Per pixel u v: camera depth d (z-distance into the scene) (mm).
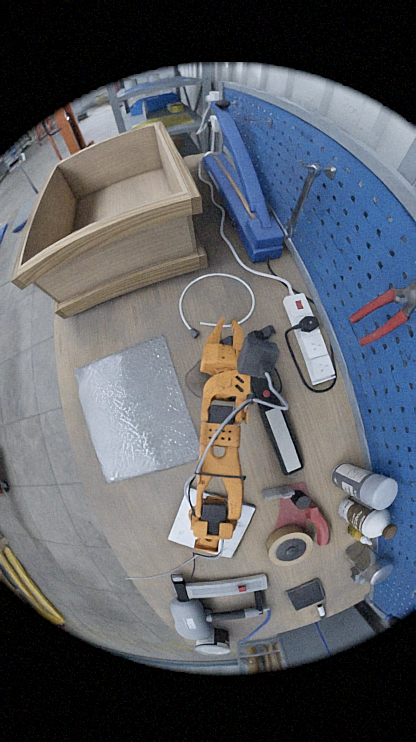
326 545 481
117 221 329
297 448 510
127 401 547
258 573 467
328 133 211
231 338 537
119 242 402
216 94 419
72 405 542
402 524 325
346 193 286
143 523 493
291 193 451
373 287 336
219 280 603
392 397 361
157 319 583
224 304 591
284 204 508
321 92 190
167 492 511
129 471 517
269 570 469
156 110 830
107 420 538
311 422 543
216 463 305
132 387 553
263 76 261
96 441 528
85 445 525
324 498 509
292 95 290
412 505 300
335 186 301
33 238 360
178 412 545
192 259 521
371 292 346
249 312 588
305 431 539
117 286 517
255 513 503
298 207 384
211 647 291
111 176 595
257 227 517
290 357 569
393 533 299
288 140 327
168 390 553
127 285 529
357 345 441
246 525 481
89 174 534
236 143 418
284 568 469
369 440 464
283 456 498
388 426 385
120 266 476
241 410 328
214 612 430
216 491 513
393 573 306
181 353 568
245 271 609
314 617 410
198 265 552
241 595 449
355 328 431
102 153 466
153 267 512
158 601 435
